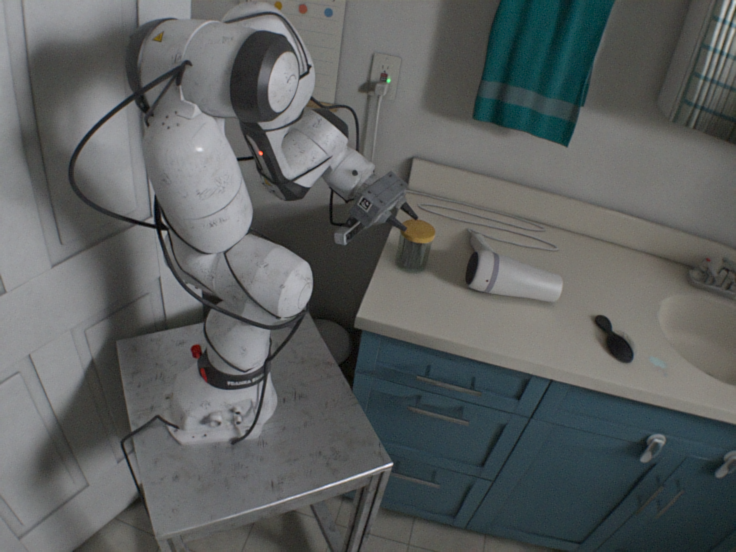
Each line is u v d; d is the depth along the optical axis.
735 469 1.069
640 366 1.016
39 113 0.754
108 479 1.324
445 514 1.449
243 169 1.557
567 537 1.391
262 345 0.889
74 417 1.123
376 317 1.034
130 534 1.398
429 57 1.236
